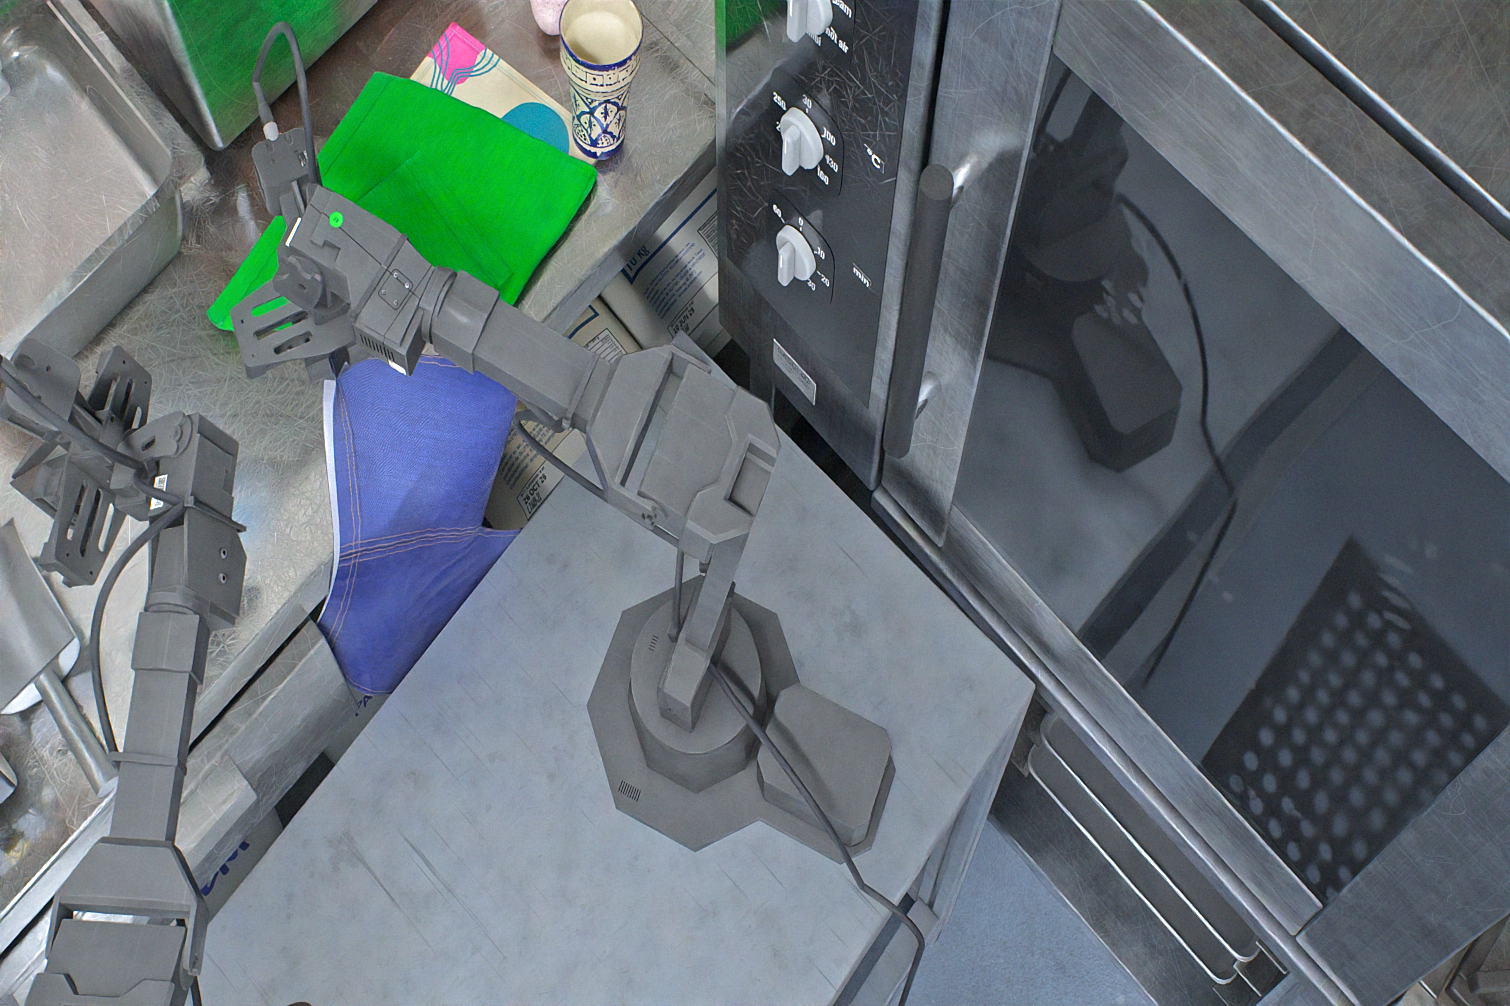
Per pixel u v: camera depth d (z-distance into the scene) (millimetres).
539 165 1566
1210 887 1897
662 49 1623
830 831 1412
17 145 1583
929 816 1522
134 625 1411
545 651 1580
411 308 1163
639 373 1167
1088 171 1103
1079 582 1436
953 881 1962
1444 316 918
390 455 1447
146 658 1150
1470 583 1029
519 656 1579
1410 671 1129
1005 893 2243
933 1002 2192
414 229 1537
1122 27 995
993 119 1152
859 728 1495
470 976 1472
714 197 2294
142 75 1614
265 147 1286
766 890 1498
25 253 1541
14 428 1478
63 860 1350
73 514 1265
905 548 2196
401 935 1485
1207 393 1136
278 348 1289
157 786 1125
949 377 1411
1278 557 1178
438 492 1493
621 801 1519
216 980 1471
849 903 1494
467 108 1590
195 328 1514
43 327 1428
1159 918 1958
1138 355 1176
